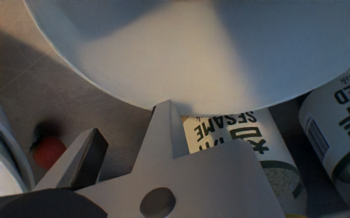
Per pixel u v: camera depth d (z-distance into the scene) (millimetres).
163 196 62
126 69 156
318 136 239
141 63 164
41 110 243
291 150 305
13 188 166
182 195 62
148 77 162
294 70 169
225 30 190
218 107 166
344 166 217
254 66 176
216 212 56
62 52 126
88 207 63
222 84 172
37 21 115
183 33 188
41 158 243
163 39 181
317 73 164
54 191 57
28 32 200
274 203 70
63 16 134
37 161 246
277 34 180
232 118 226
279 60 174
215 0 202
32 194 53
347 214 268
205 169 65
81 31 143
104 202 71
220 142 218
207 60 180
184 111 160
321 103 239
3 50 205
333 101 233
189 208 59
